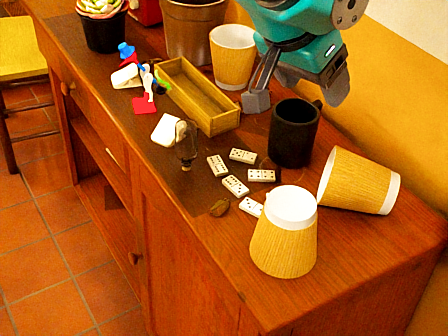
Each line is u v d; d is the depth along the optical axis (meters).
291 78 0.746
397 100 0.981
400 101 0.976
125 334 1.665
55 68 1.485
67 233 1.941
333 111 1.145
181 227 1.012
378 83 1.008
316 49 0.623
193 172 1.000
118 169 1.641
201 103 1.147
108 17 1.207
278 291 0.819
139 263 1.385
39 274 1.811
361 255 0.876
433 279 1.054
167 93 1.170
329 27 0.534
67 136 1.820
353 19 0.530
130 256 1.317
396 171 1.042
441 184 0.958
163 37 1.349
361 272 0.852
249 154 1.030
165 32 1.240
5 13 2.584
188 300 1.125
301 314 0.797
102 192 1.943
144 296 1.454
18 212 2.004
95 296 1.757
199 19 1.166
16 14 2.808
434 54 0.883
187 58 1.242
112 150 1.257
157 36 1.351
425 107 0.932
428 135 0.946
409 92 0.951
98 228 1.823
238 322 0.916
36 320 1.690
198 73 1.161
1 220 1.974
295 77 0.751
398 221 0.933
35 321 1.688
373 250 0.885
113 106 1.136
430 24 0.872
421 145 0.967
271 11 0.511
